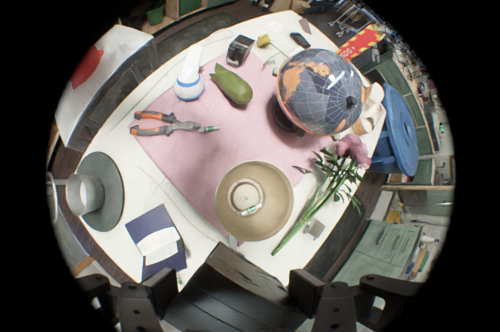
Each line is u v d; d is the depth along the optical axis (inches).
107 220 11.96
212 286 2.47
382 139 30.58
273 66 17.69
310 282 2.66
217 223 15.57
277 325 2.30
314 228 17.04
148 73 43.37
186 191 14.91
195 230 15.00
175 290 3.09
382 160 31.91
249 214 16.26
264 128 17.06
